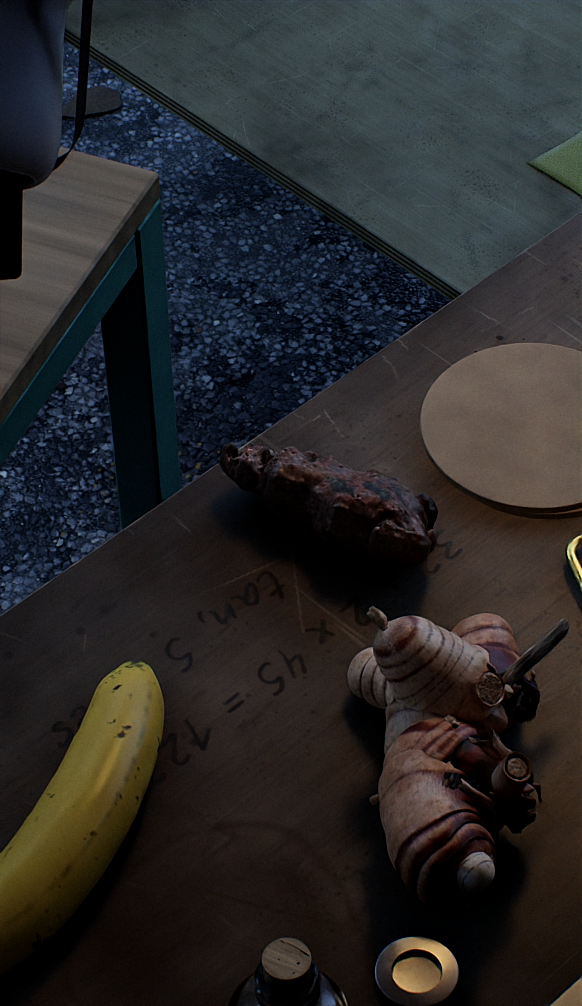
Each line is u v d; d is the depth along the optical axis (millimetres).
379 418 1045
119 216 1146
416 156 2129
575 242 1118
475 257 2042
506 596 978
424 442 1026
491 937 873
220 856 898
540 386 1046
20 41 604
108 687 920
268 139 2148
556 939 871
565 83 2195
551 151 2130
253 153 2137
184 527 1006
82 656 961
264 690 949
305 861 896
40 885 856
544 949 869
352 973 864
